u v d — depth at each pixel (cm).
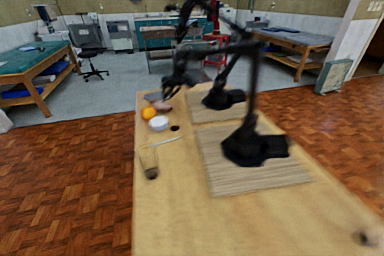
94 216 131.6
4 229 125.2
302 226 52.8
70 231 123.3
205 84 142.4
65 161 177.8
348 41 280.4
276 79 345.5
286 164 70.6
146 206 58.9
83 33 494.4
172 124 97.4
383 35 401.3
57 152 188.7
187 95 123.2
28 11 351.2
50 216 132.2
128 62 460.8
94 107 267.6
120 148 191.9
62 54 318.3
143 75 378.3
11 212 135.4
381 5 257.5
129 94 302.6
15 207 138.6
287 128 215.5
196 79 289.4
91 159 179.3
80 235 121.1
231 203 59.2
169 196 61.7
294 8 386.5
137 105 115.9
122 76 375.7
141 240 50.5
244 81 340.2
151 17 544.1
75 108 266.2
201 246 49.0
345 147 186.5
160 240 50.5
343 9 294.1
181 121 99.7
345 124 220.0
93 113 253.3
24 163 176.6
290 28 405.2
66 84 345.0
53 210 136.0
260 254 47.2
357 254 46.8
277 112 246.0
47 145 198.3
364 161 170.3
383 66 353.2
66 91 317.8
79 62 430.4
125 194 146.1
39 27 347.2
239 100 113.8
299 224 53.3
